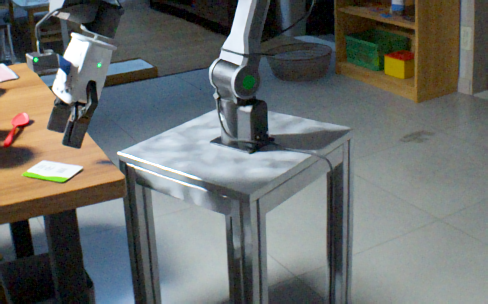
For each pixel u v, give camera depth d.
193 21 5.779
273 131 1.296
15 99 1.467
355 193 2.500
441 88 3.475
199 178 1.112
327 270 1.332
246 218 1.056
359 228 2.240
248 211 1.050
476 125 3.041
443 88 3.482
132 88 4.013
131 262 1.283
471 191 2.411
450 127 3.051
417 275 1.922
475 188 2.430
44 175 1.054
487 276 1.862
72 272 1.102
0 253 2.162
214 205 1.101
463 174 2.559
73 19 1.044
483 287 1.811
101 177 1.047
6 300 1.766
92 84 1.034
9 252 2.219
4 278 1.659
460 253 2.009
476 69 3.443
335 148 1.237
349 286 1.339
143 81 4.141
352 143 1.279
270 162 1.155
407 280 1.903
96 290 1.981
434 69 3.430
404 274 1.937
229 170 1.135
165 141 1.282
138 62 4.379
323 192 2.533
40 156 1.142
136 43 5.126
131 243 1.270
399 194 2.455
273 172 1.114
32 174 1.061
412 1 3.765
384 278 1.929
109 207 2.529
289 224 2.313
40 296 1.712
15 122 1.304
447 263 1.964
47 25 5.263
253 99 1.227
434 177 2.563
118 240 2.279
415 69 3.385
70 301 1.108
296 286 1.937
